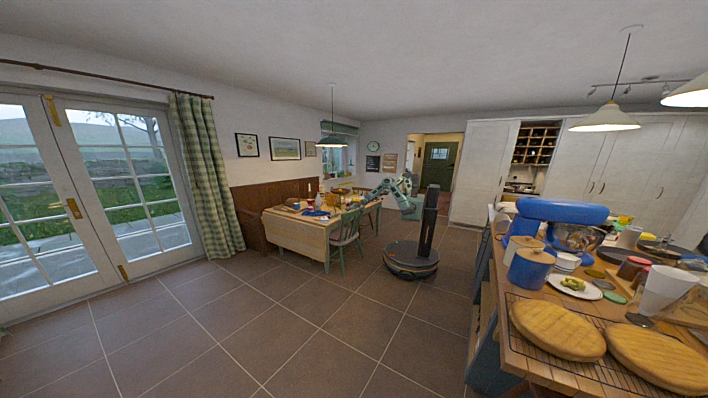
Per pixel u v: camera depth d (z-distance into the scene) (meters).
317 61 1.453
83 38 1.042
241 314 1.402
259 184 2.436
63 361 0.954
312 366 1.048
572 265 0.717
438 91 2.108
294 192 2.963
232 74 1.691
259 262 2.112
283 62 1.469
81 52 1.158
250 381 0.955
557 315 0.486
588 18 0.863
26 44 0.966
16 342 1.013
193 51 1.276
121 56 1.295
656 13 0.764
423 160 6.550
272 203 2.669
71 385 0.839
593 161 2.148
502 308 0.574
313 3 0.858
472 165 2.819
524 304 0.537
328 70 1.616
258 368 1.025
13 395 0.727
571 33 0.994
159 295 1.553
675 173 1.825
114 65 1.300
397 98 2.415
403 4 0.857
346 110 3.136
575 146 2.195
